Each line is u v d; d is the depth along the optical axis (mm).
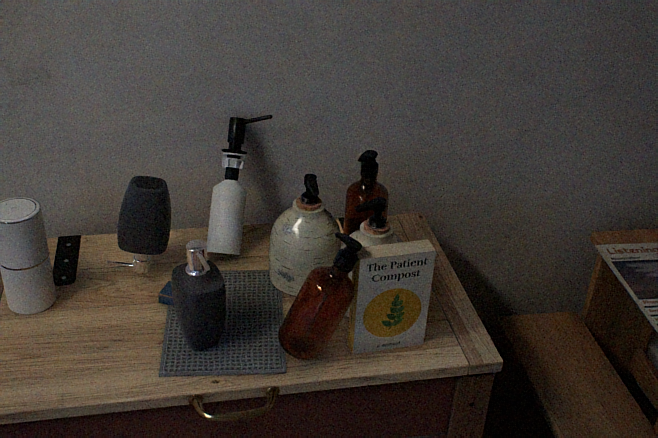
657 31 1486
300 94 1418
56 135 1374
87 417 1126
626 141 1606
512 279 1746
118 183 1445
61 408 1093
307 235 1262
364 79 1426
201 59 1349
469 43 1427
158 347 1203
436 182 1573
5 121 1344
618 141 1602
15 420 1089
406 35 1396
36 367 1156
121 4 1277
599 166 1627
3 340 1202
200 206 1503
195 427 1176
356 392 1199
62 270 1356
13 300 1242
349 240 1104
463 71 1455
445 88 1466
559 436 1440
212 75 1368
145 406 1120
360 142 1493
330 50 1384
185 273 1146
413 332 1213
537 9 1417
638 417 1484
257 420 1192
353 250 1100
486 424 1735
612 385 1554
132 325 1243
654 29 1483
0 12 1250
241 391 1139
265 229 1490
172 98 1377
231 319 1259
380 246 1142
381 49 1401
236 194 1371
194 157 1445
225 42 1341
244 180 1490
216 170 1468
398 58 1416
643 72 1528
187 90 1374
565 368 1590
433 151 1534
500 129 1535
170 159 1439
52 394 1112
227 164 1382
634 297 1447
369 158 1314
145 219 1271
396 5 1363
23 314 1256
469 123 1515
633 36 1482
